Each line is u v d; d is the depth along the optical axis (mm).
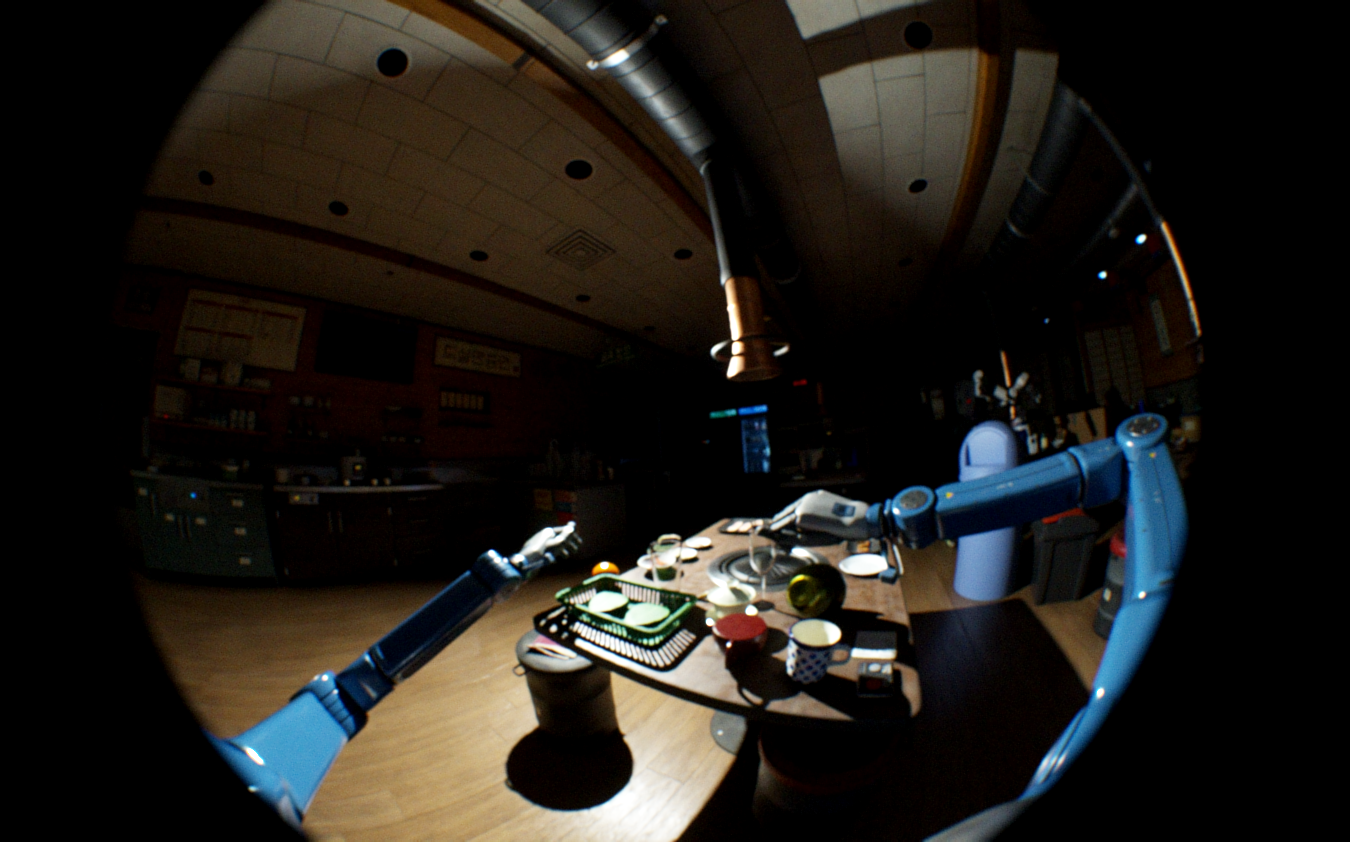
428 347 3171
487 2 462
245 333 1364
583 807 427
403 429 2832
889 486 4801
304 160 754
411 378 2896
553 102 1052
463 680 997
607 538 3164
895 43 530
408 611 1525
